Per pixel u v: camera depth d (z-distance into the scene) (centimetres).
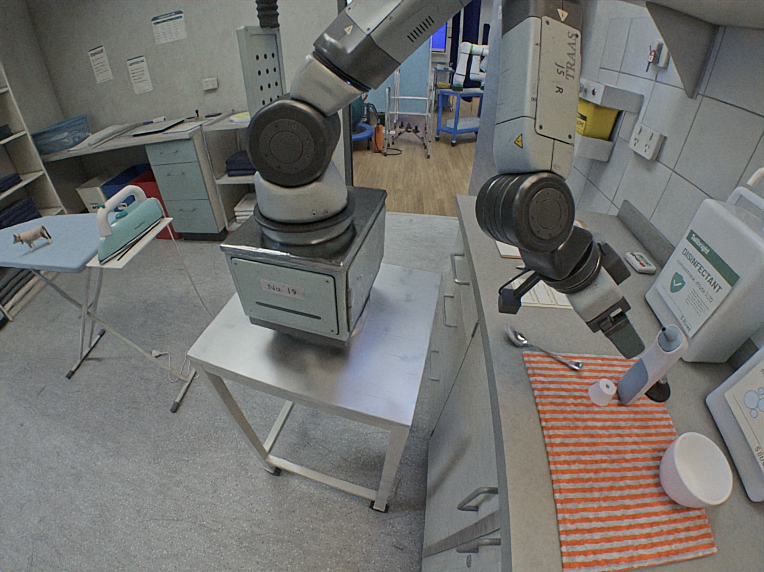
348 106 208.5
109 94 218.5
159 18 175.0
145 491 107.5
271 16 39.9
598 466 32.1
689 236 41.1
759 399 25.0
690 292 40.7
